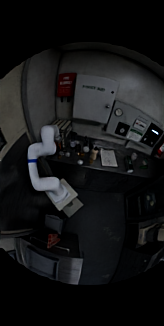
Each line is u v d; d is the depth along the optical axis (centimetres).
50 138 32.1
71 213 118.8
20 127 32.3
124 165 91.2
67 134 76.6
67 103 64.5
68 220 110.2
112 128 76.9
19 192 39.4
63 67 26.0
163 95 27.4
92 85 38.8
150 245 39.5
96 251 73.3
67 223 106.1
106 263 48.3
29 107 31.9
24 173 46.5
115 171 83.1
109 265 42.4
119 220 119.9
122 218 122.8
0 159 21.0
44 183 34.1
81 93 45.6
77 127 89.9
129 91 44.1
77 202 134.1
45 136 30.5
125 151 109.6
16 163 36.1
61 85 43.6
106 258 59.4
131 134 77.6
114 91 40.5
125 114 60.6
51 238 39.1
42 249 22.8
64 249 36.1
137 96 45.6
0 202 17.5
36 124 48.6
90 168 82.0
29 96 25.5
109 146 107.0
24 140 40.4
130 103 55.0
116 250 73.0
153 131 65.0
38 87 27.1
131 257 36.8
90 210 129.1
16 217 29.0
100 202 141.7
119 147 105.5
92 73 34.7
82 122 83.7
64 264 16.5
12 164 32.1
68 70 30.6
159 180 71.2
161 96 30.4
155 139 72.4
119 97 52.9
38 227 60.7
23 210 40.7
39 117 48.8
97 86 39.2
